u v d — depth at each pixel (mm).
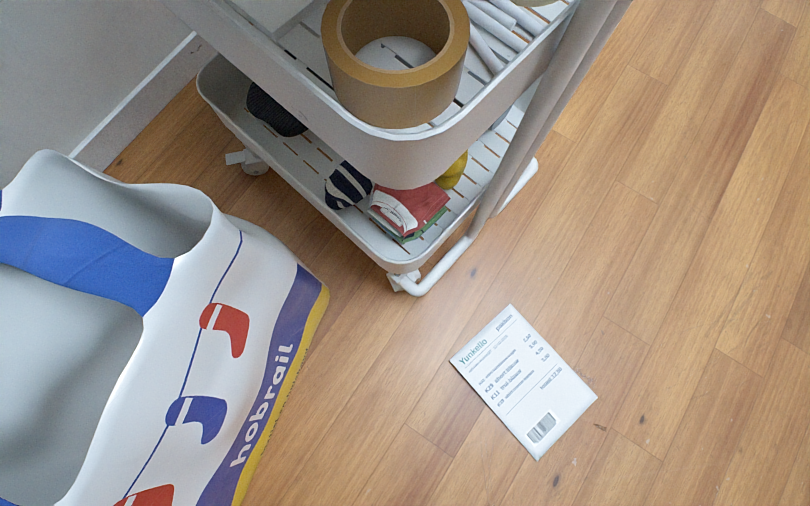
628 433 650
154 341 342
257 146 506
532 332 692
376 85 260
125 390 324
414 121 300
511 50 328
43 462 522
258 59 254
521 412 656
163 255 606
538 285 716
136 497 362
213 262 372
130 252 334
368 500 620
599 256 731
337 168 545
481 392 657
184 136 789
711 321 701
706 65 850
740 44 868
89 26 612
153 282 341
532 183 769
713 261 731
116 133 745
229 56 296
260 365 509
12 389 421
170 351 359
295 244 731
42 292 437
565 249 734
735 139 802
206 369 408
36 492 488
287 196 756
